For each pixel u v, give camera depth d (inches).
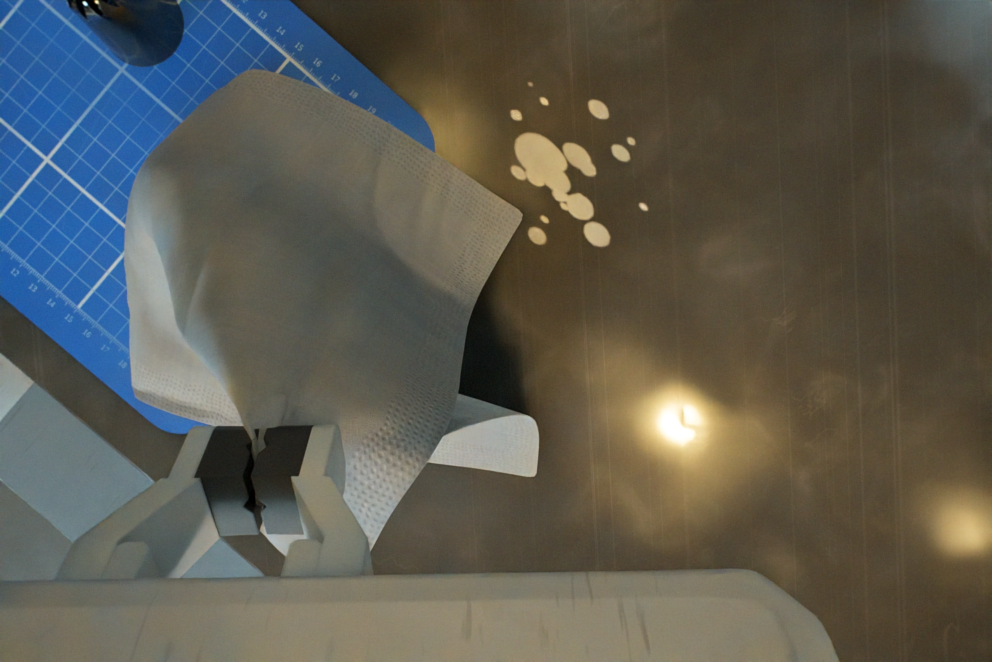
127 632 4.85
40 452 40.94
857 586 14.09
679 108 13.61
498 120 13.66
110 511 41.09
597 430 13.97
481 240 13.53
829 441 13.93
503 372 13.93
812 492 13.99
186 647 4.77
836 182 13.66
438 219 13.37
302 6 13.58
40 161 13.69
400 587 5.14
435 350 9.73
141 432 14.07
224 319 8.02
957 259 13.71
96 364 13.89
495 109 13.65
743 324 13.83
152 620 4.91
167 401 13.80
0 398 44.83
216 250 9.31
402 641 4.81
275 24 13.50
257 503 6.73
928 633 14.12
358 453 7.46
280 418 6.92
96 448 40.90
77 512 41.12
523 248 13.79
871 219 13.69
